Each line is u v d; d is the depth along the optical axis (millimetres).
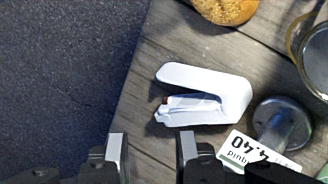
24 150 2550
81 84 2249
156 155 942
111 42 2104
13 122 2495
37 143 2496
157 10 819
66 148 2441
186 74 823
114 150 259
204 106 815
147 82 882
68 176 2516
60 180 242
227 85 802
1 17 2251
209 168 234
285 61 779
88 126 2335
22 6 2186
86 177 214
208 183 207
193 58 832
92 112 2292
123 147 262
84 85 2245
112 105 2237
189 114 827
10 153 2596
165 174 953
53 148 2471
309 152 829
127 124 935
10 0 2195
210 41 809
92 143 2369
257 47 785
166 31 829
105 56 2143
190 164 239
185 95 856
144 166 963
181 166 248
